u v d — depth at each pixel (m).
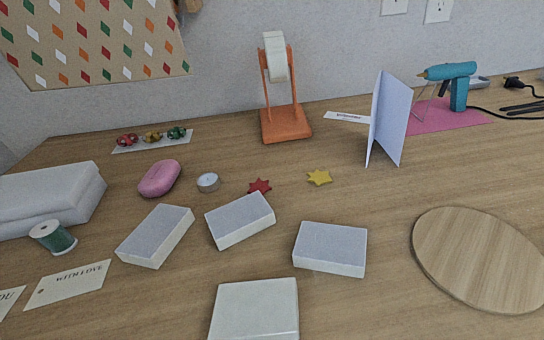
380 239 0.364
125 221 0.423
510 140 0.525
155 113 0.685
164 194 0.468
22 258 0.382
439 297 0.298
